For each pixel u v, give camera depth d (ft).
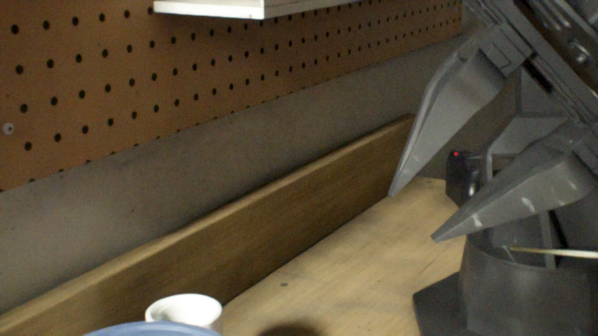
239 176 2.614
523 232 2.228
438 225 3.145
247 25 2.401
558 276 2.110
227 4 1.948
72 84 1.838
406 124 3.556
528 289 2.129
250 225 2.565
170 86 2.135
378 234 3.058
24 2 1.693
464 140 4.515
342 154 3.062
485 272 2.204
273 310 2.467
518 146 2.203
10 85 1.692
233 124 2.543
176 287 2.276
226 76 2.345
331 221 3.055
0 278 1.838
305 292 2.585
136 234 2.217
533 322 2.143
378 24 3.174
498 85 1.175
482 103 1.191
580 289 2.121
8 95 1.691
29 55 1.723
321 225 2.989
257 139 2.675
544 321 2.142
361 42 3.068
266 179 2.759
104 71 1.919
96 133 1.925
